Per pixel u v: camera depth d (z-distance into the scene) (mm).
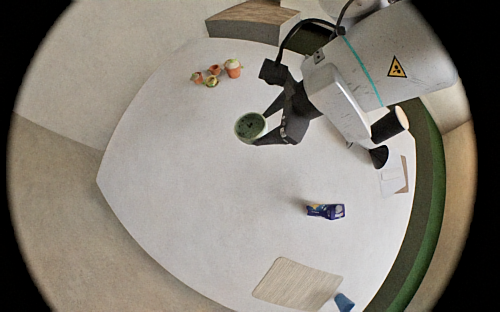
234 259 407
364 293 278
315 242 387
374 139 403
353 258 345
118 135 581
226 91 533
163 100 573
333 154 436
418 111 1052
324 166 433
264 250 403
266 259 396
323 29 1682
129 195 496
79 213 328
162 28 931
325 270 356
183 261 420
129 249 460
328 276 345
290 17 1129
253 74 540
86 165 667
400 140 395
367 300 256
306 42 1565
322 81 89
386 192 368
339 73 84
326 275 348
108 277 229
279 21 1097
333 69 80
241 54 582
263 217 426
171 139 518
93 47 366
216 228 434
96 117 894
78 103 573
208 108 525
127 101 1227
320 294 329
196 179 473
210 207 450
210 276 400
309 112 164
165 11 738
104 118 1013
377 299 636
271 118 487
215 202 451
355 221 377
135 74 1103
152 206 473
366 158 414
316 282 347
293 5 1148
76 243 202
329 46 83
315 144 451
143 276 376
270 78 146
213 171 472
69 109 485
